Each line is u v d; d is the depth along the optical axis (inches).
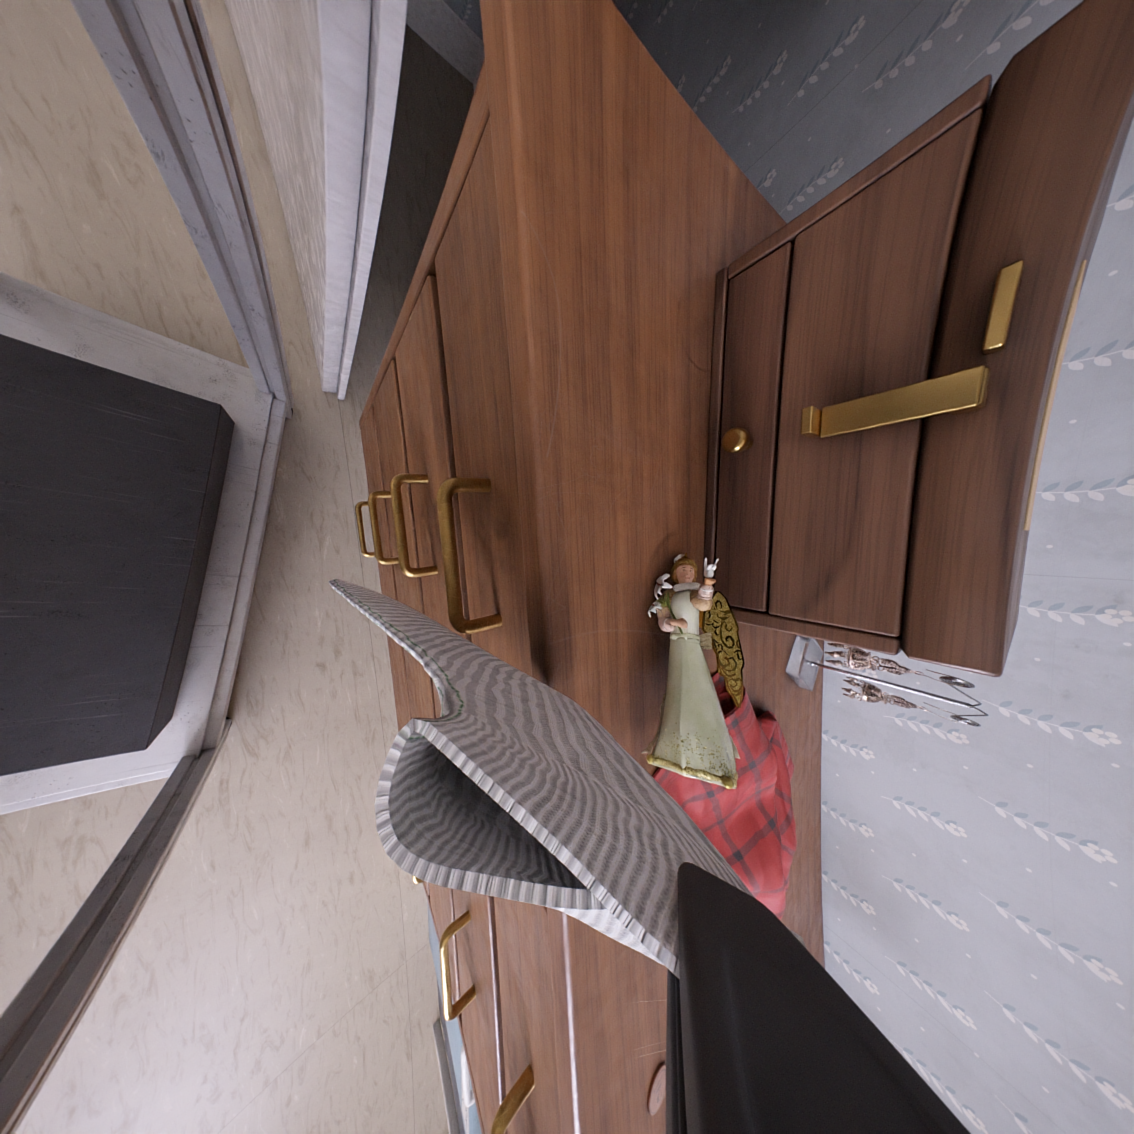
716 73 19.05
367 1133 39.45
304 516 31.30
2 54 23.14
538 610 6.94
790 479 8.07
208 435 20.61
